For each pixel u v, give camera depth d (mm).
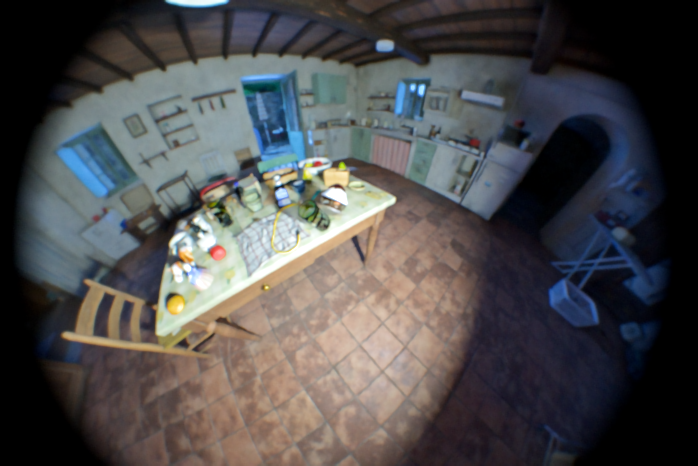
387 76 2195
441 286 1194
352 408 635
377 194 810
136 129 990
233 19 571
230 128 1998
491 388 582
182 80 1061
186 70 1009
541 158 2688
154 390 490
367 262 1302
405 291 1186
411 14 694
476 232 1698
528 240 1569
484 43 770
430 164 2251
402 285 1227
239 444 426
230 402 591
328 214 595
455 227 1761
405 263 1388
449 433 461
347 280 1279
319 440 502
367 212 703
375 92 2626
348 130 3217
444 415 542
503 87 1041
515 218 1976
